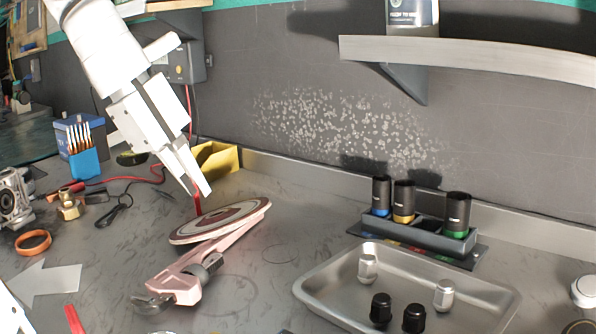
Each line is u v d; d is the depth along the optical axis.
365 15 0.583
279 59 0.718
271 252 0.547
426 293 0.436
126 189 0.768
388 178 0.560
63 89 1.561
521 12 0.435
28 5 1.717
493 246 0.513
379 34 0.579
